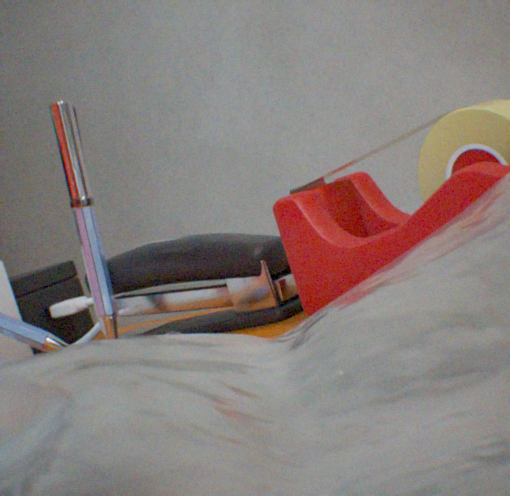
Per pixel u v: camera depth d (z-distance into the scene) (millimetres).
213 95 1821
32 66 2103
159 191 1966
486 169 403
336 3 1616
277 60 1715
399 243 437
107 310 560
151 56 1890
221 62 1791
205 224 1912
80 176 562
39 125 2136
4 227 2298
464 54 1503
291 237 476
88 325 704
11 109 2179
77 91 2038
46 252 2227
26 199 2224
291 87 1711
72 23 1998
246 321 519
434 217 421
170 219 1966
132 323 2110
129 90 1948
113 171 2031
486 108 415
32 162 2180
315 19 1648
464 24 1491
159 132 1926
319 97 1681
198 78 1833
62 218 2165
